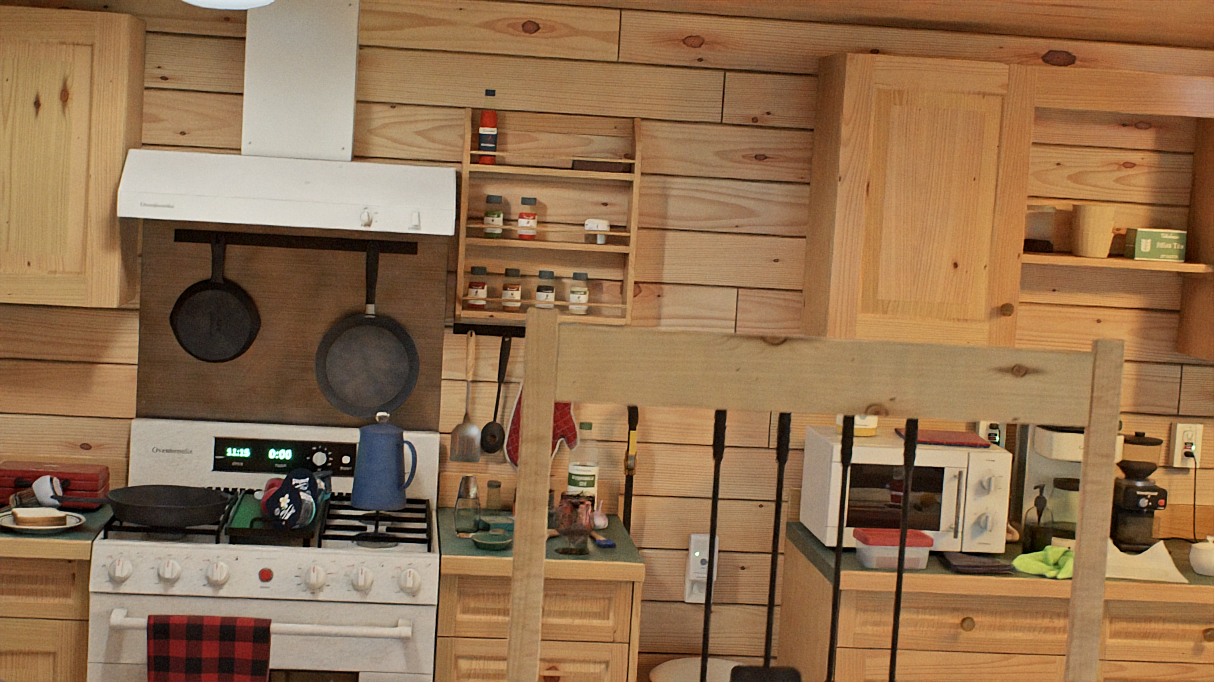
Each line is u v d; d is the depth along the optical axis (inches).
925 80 188.45
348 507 190.97
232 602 173.60
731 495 203.64
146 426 194.35
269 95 187.52
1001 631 184.27
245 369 197.63
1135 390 206.57
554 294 197.79
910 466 117.42
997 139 189.98
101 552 173.04
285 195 179.26
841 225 189.06
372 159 196.95
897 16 187.09
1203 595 183.78
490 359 199.93
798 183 201.83
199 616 171.28
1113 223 198.64
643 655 204.46
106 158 182.03
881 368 114.73
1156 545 194.40
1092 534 116.83
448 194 182.13
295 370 198.10
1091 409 116.09
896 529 186.59
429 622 175.41
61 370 196.04
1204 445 207.86
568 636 180.15
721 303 201.57
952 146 189.36
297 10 186.99
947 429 205.09
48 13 180.28
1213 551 187.93
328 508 190.69
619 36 198.53
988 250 190.97
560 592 179.69
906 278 190.21
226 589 173.44
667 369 113.56
